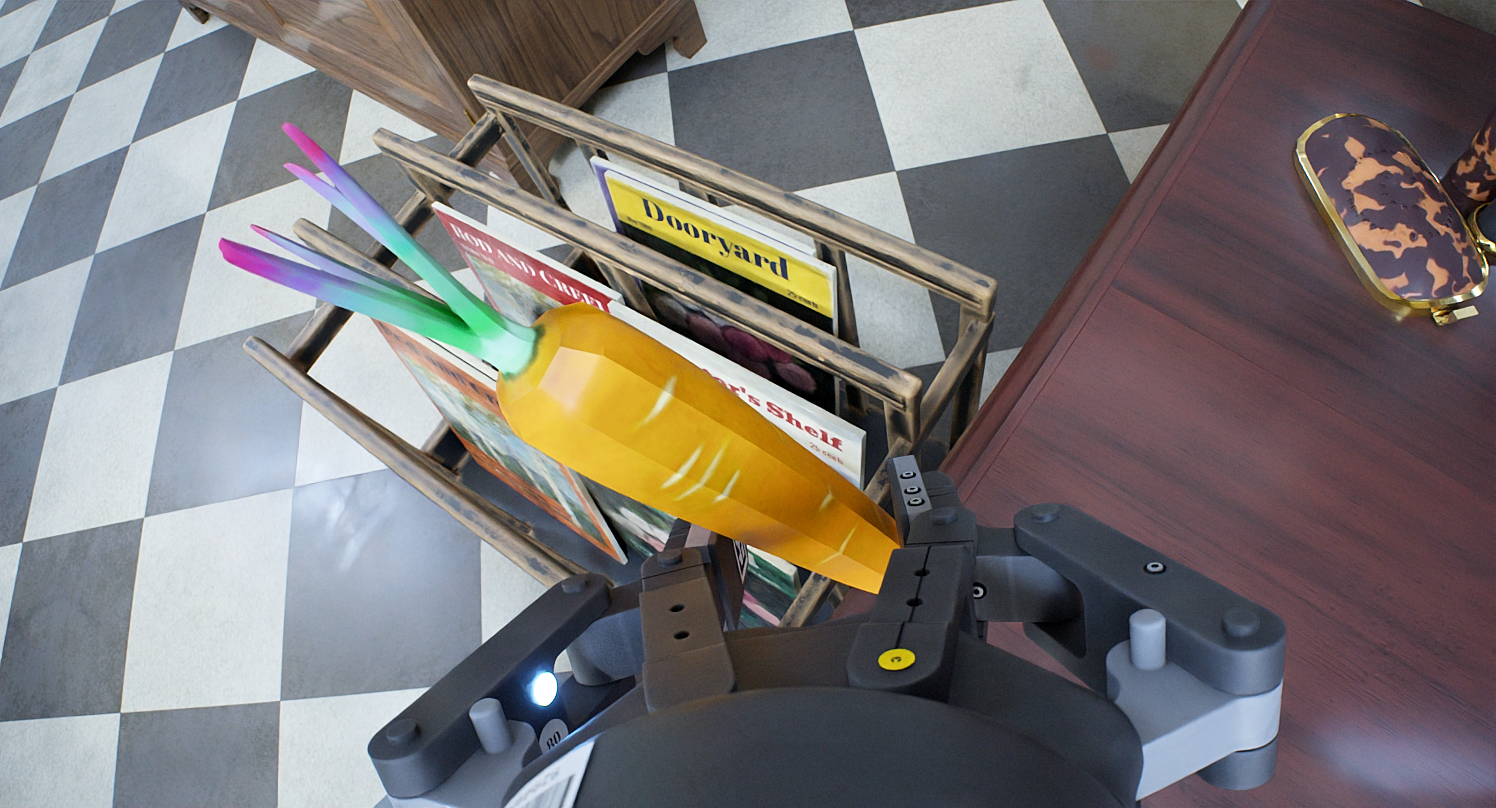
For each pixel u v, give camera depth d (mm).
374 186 1331
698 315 741
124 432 1247
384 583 1038
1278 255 320
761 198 553
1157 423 305
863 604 306
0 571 1197
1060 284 1011
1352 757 245
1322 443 288
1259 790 248
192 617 1080
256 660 1033
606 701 155
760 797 58
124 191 1515
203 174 1466
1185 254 329
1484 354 285
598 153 652
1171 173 345
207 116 1544
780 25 1285
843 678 115
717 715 69
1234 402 301
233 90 1558
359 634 1017
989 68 1168
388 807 625
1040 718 97
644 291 769
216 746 995
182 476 1181
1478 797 230
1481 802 229
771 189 551
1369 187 306
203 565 1109
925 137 1139
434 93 1092
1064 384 318
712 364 563
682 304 743
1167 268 328
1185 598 112
